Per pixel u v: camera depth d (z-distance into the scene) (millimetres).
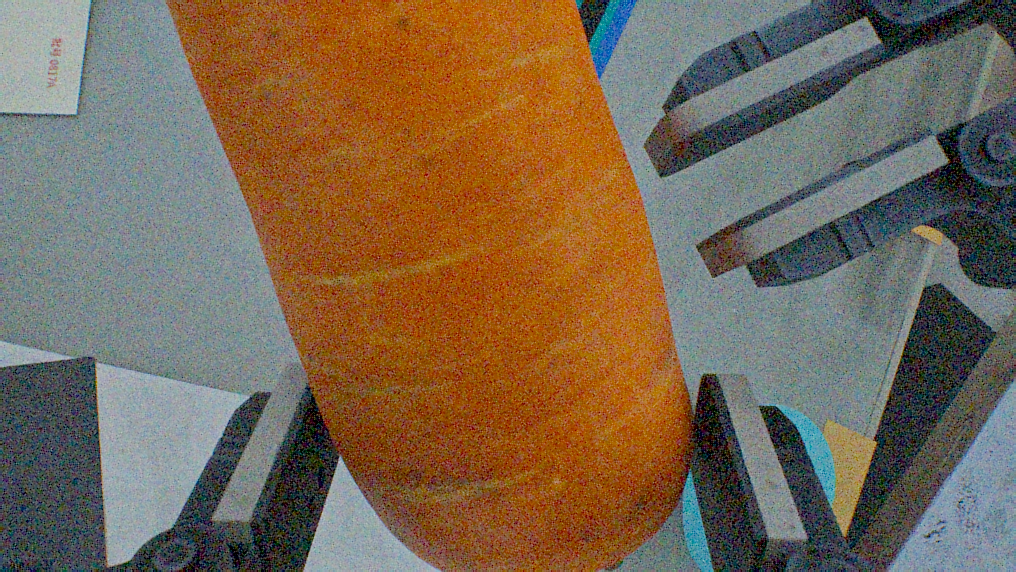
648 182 369
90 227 331
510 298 91
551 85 87
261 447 108
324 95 79
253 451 107
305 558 116
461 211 86
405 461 100
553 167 88
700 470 127
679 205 368
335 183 84
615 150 100
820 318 366
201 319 330
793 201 115
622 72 378
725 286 363
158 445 317
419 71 79
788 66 117
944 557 490
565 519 104
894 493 544
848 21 123
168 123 345
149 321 327
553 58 87
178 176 341
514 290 91
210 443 320
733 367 356
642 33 384
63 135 338
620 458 103
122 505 310
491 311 91
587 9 380
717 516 115
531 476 101
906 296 375
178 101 347
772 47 122
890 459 865
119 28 350
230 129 88
